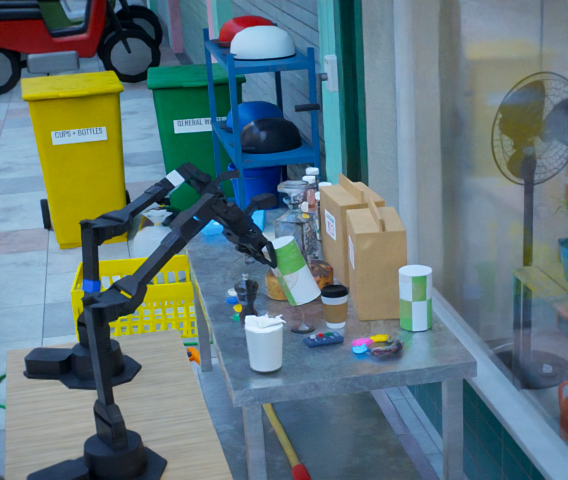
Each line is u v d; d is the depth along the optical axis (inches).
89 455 93.63
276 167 200.93
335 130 166.88
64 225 222.22
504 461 118.46
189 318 176.73
